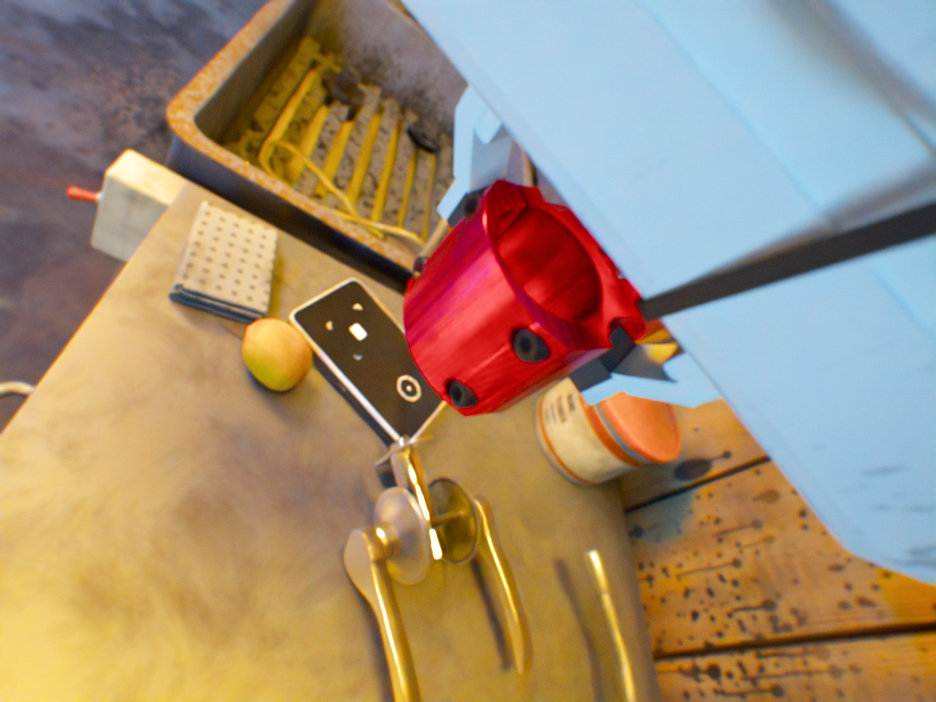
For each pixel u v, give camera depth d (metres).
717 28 0.082
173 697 0.256
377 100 1.092
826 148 0.080
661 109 0.091
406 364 0.463
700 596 0.505
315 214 0.525
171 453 0.316
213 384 0.358
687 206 0.096
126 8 1.823
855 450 0.096
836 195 0.082
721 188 0.091
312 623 0.315
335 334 0.428
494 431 0.519
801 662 0.418
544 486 0.522
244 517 0.323
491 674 0.372
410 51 1.073
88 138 1.428
